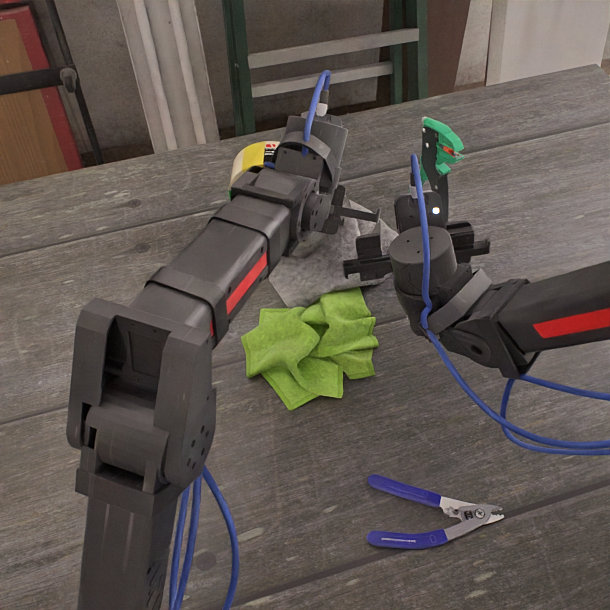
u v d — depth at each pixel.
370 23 2.086
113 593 0.473
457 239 0.761
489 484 0.753
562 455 0.773
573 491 0.746
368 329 0.872
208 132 1.904
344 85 2.253
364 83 2.268
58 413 0.819
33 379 0.850
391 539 0.707
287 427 0.802
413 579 0.692
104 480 0.440
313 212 0.593
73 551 0.716
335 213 0.768
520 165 1.083
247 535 0.723
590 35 1.533
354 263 0.770
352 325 0.851
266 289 0.934
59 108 1.831
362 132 1.143
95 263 0.970
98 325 0.416
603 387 0.827
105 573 0.470
